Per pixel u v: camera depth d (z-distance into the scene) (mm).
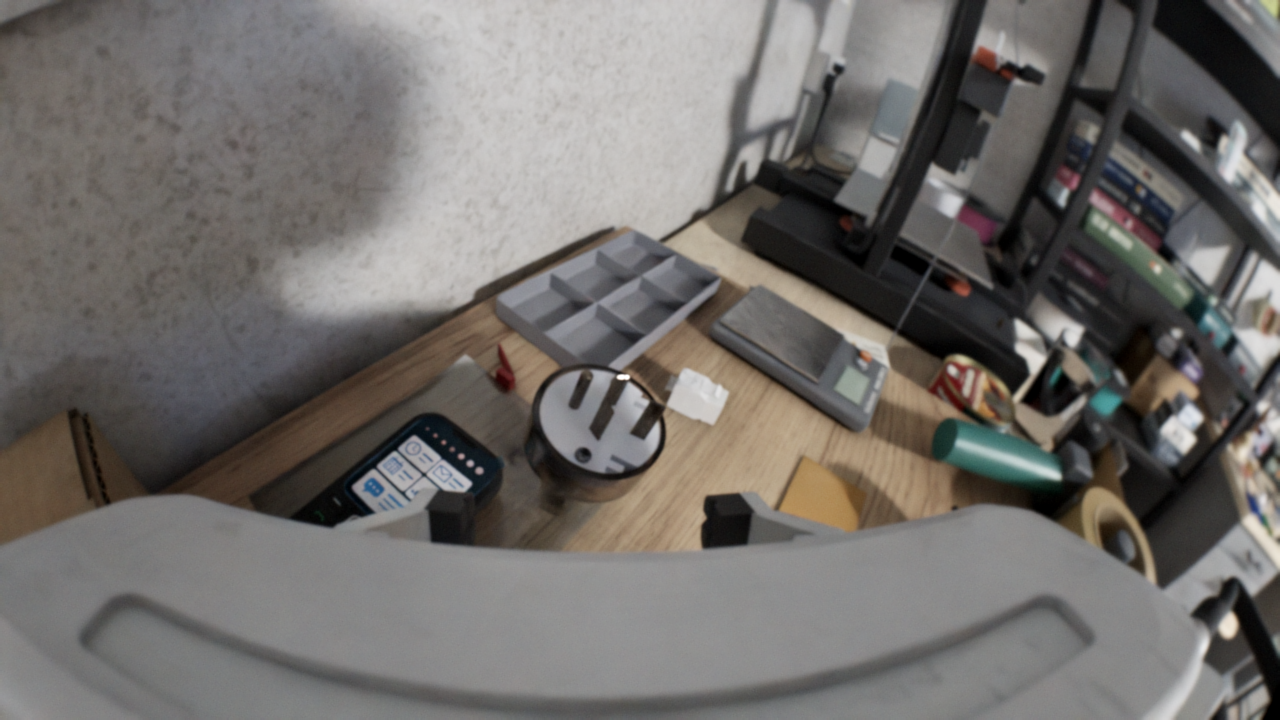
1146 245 529
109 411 150
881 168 811
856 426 275
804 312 350
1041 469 215
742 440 268
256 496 189
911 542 69
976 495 243
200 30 124
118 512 58
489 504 215
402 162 240
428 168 257
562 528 211
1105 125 455
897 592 55
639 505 227
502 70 261
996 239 961
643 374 302
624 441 175
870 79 1030
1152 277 466
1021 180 859
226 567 57
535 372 289
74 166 105
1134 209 567
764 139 776
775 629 53
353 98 197
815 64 791
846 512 230
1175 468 478
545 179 349
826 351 315
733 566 71
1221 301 403
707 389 269
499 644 52
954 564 58
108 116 109
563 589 66
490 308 330
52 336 117
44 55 77
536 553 78
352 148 211
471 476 200
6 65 65
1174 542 407
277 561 63
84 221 117
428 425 217
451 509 113
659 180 509
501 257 353
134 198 132
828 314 502
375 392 256
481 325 315
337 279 241
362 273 254
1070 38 618
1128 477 711
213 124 148
